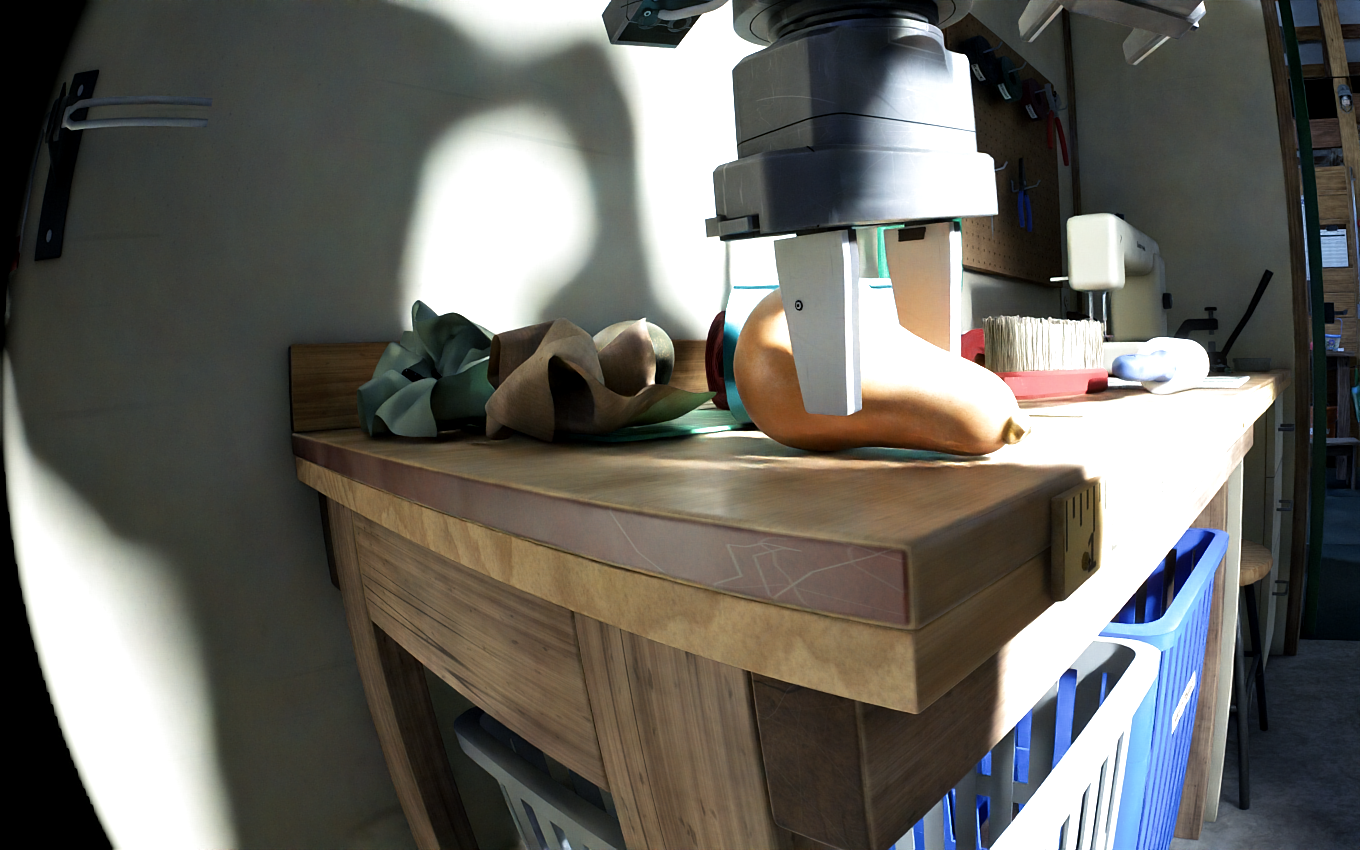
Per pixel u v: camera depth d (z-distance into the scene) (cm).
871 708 17.7
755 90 22.3
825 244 23.3
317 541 42.3
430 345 40.0
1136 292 149.3
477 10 53.8
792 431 27.4
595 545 18.6
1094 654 65.1
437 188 53.2
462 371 35.2
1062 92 204.9
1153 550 45.7
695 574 16.7
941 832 71.9
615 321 74.1
